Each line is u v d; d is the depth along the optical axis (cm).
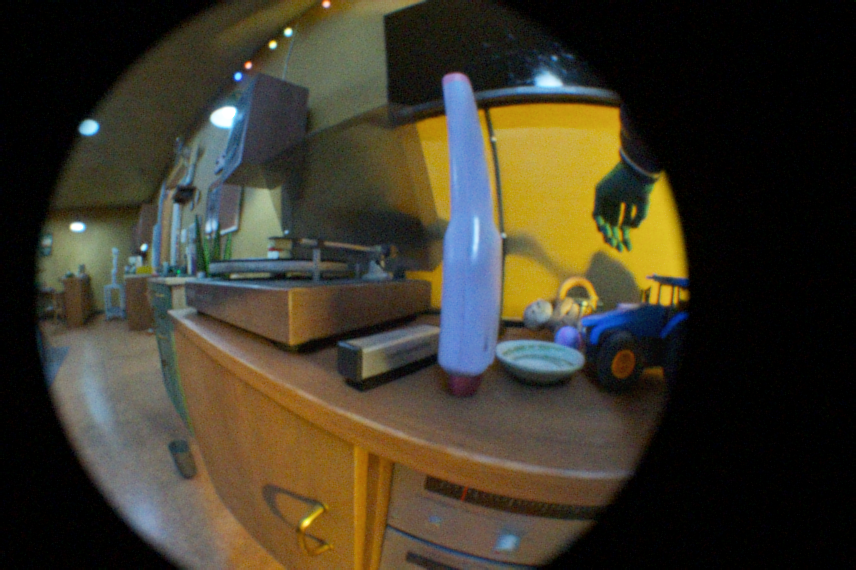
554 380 16.8
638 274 31.0
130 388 140.6
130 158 230.1
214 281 39.9
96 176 230.8
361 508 19.2
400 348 21.5
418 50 49.2
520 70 34.8
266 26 97.4
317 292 28.0
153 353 227.1
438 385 20.6
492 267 15.6
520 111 43.0
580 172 37.3
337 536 20.9
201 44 95.1
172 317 49.0
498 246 16.2
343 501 19.3
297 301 25.9
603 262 36.8
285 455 24.4
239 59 127.6
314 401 18.3
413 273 65.7
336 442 19.0
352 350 18.9
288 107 72.4
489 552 13.8
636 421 8.6
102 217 381.2
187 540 44.0
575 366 15.6
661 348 11.6
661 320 11.8
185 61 106.9
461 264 16.0
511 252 50.2
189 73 123.8
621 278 34.1
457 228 16.9
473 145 16.0
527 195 46.3
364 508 19.7
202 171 168.9
